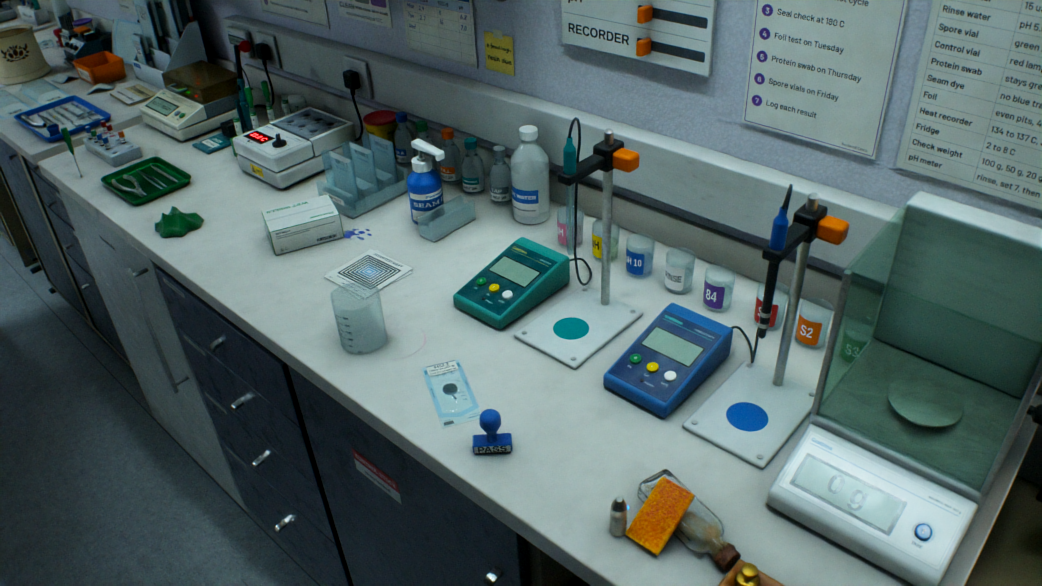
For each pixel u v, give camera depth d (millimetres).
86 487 2140
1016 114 896
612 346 1156
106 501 2096
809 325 1104
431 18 1545
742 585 785
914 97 974
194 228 1500
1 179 2950
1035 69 858
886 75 987
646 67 1251
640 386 1040
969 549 829
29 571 1903
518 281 1232
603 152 1063
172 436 2300
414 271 1346
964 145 957
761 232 1190
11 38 2283
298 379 1221
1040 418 735
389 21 1639
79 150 1867
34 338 2735
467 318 1229
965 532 788
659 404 1015
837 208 1081
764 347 1137
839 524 833
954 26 901
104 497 2108
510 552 980
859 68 1008
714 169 1197
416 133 1735
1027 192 927
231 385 1505
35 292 2986
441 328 1211
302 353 1175
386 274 1336
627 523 892
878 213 1050
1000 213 967
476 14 1459
